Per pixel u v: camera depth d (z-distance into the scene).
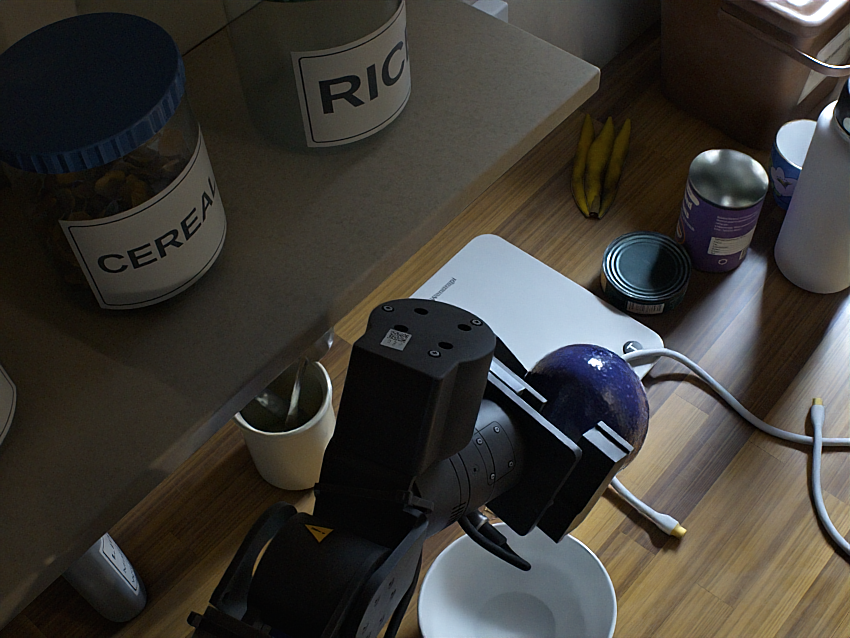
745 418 0.946
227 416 0.543
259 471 0.924
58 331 0.561
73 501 0.502
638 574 0.869
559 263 1.059
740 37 1.022
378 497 0.491
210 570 0.887
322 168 0.620
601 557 0.880
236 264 0.582
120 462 0.514
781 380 0.971
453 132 0.633
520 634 0.839
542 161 1.138
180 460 0.530
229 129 0.643
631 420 0.682
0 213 0.613
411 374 0.471
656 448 0.937
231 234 0.595
